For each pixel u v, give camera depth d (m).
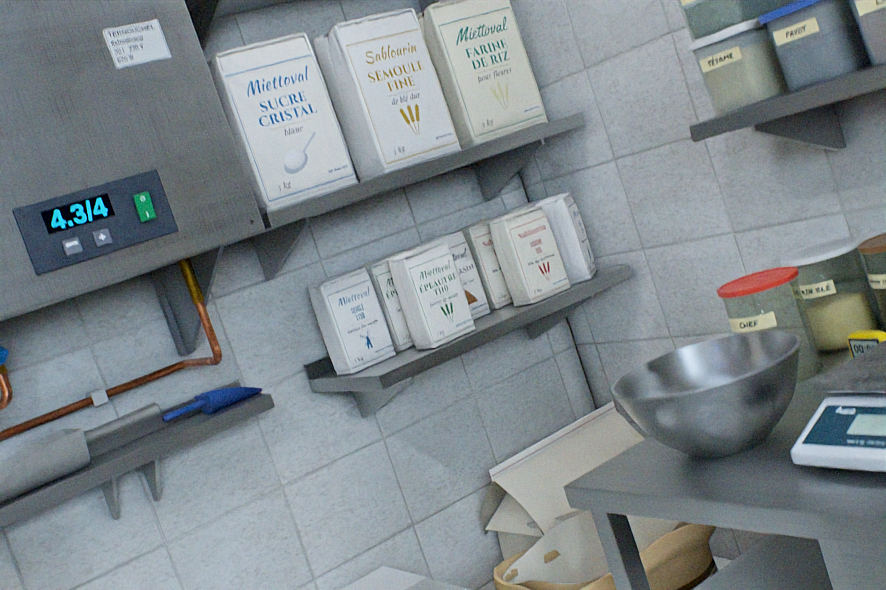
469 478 2.324
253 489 2.054
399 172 1.950
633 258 2.264
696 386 1.563
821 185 1.829
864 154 1.743
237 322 2.069
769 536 2.209
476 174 2.407
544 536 1.998
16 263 1.471
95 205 1.531
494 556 2.339
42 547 1.837
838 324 1.707
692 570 1.851
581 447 2.251
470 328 2.026
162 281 1.968
